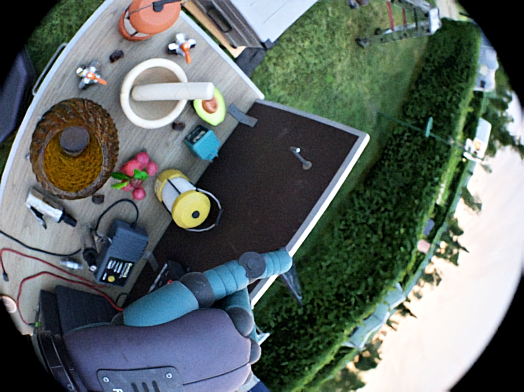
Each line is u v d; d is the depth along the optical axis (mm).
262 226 484
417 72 2862
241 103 628
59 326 369
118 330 87
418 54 2900
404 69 2715
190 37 457
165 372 82
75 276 504
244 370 105
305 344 2338
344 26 1707
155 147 535
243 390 2123
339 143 458
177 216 481
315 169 467
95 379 66
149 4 257
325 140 478
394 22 2152
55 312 394
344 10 1616
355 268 2463
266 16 624
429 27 1207
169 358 86
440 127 2418
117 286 559
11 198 328
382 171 2694
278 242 451
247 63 1359
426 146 2459
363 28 1864
